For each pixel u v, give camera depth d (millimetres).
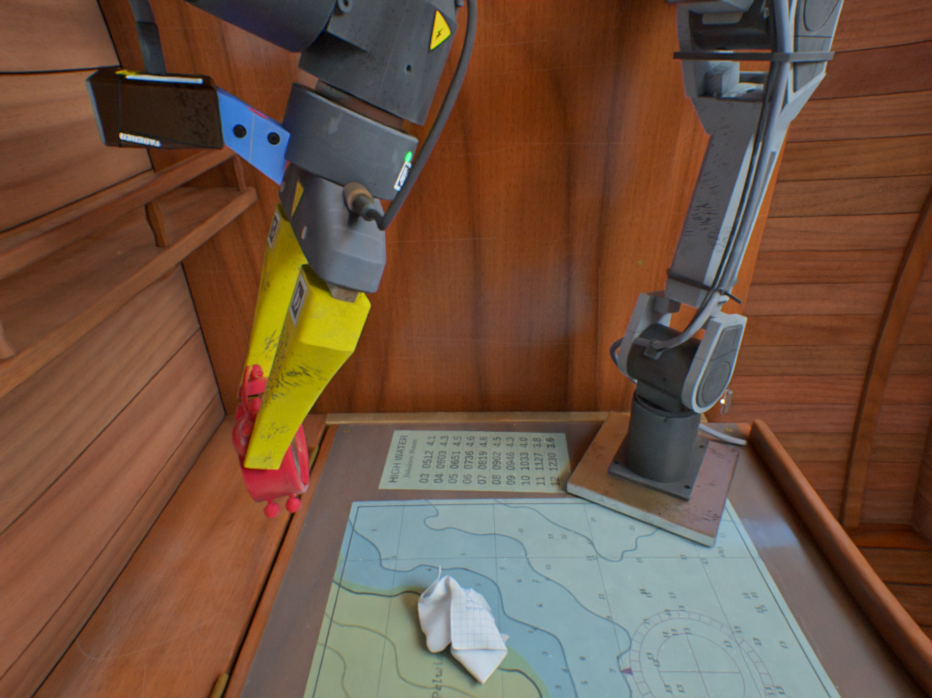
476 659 428
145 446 562
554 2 501
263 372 337
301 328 235
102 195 505
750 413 1603
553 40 514
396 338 667
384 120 254
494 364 682
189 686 433
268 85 537
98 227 349
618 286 629
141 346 556
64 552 459
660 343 504
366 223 239
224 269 629
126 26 518
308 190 255
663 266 617
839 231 1398
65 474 459
